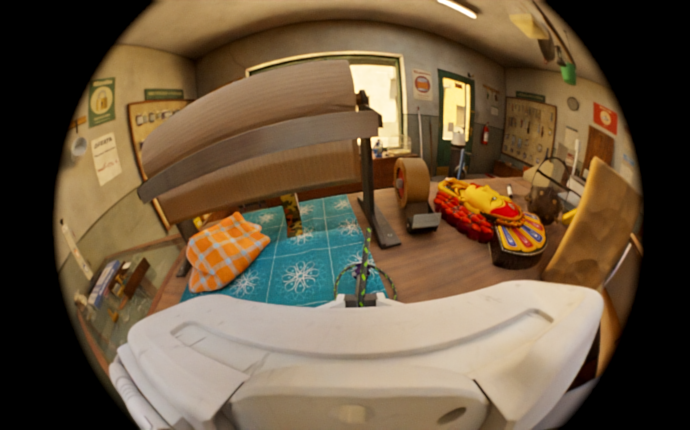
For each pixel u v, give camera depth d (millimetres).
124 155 480
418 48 1635
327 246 318
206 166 173
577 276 83
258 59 1448
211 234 259
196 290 217
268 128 171
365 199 359
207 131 161
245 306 70
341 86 172
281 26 1183
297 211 393
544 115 1315
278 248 322
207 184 205
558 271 127
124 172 520
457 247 279
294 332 52
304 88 167
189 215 222
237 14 577
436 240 303
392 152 2345
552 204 228
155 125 800
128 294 157
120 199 504
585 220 73
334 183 250
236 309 65
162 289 219
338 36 1460
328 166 235
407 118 2367
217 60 1220
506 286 62
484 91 2075
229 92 151
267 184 231
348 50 1626
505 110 2299
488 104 2244
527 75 1186
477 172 3172
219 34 787
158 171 161
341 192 2510
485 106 2274
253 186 227
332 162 232
